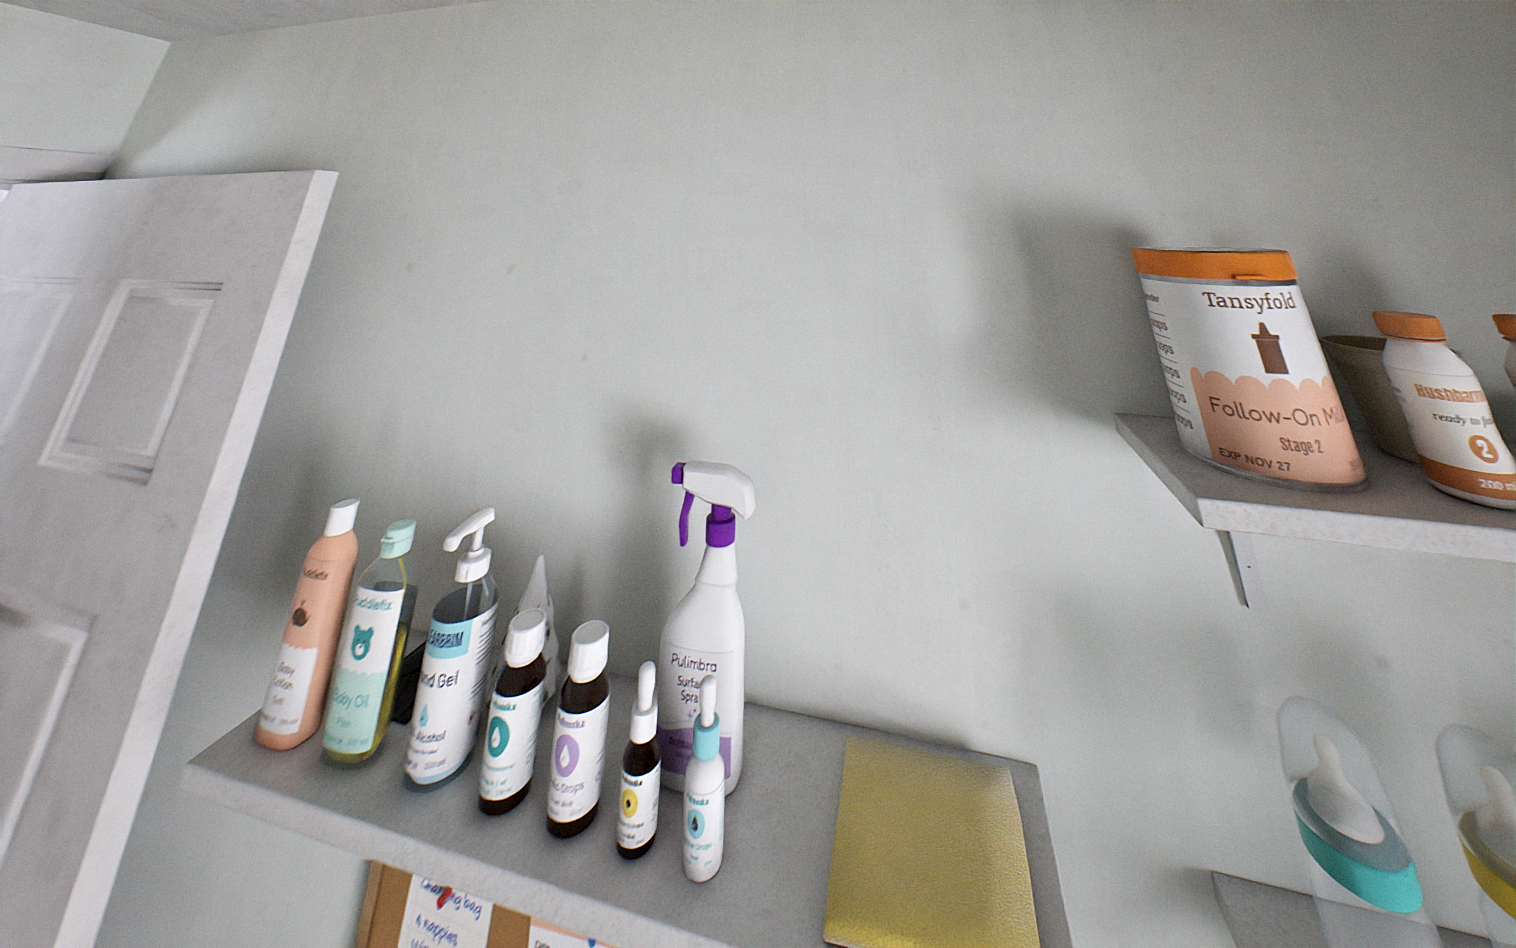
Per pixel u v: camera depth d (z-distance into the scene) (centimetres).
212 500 64.9
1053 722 49.7
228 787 48.0
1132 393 57.2
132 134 116.5
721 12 89.4
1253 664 48.0
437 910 54.6
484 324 79.0
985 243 66.3
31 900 53.0
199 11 108.3
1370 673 46.1
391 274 86.3
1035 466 57.0
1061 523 54.7
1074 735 49.1
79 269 86.9
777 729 52.5
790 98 80.3
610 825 44.3
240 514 77.4
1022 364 60.6
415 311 82.7
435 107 97.4
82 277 85.9
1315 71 64.3
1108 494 54.7
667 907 38.9
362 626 52.8
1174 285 48.8
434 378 77.8
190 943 59.8
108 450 72.6
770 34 85.4
